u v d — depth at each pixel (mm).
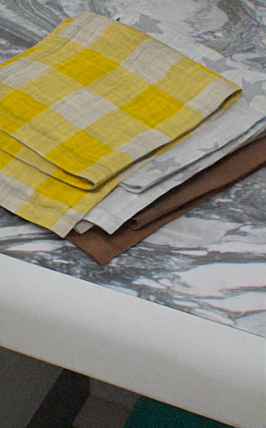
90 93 530
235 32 595
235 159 517
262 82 532
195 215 498
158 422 926
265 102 522
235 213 499
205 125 518
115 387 1550
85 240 484
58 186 496
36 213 490
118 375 474
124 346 462
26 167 506
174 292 466
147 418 936
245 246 485
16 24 601
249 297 464
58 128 514
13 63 555
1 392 1294
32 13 608
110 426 1545
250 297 464
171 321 457
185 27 598
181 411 931
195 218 497
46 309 470
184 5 613
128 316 461
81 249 482
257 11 608
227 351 448
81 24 568
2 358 1270
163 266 477
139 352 460
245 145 524
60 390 1469
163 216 495
